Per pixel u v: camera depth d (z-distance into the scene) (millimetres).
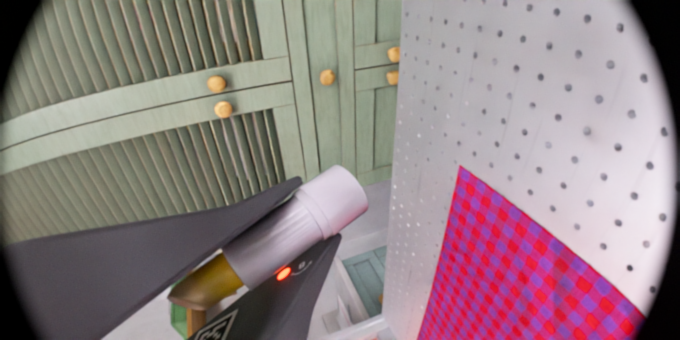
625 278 187
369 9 711
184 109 682
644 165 163
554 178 233
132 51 589
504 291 321
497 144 289
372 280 1148
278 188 86
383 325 764
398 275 614
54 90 560
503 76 256
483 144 302
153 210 806
